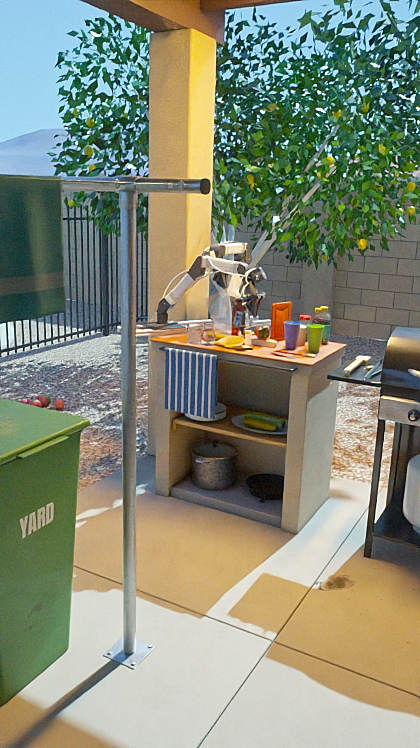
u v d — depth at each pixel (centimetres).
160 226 373.0
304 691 218.6
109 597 266.5
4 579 195.7
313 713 209.3
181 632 246.4
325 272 800.3
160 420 347.4
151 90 356.5
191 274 336.7
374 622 256.0
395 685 222.8
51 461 203.7
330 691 219.0
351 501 359.9
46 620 218.9
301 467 311.6
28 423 208.7
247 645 240.4
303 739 199.0
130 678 222.0
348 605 266.4
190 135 351.9
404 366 273.5
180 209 364.1
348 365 313.4
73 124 468.4
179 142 355.1
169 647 237.9
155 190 185.5
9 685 208.6
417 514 291.6
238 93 445.6
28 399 495.1
